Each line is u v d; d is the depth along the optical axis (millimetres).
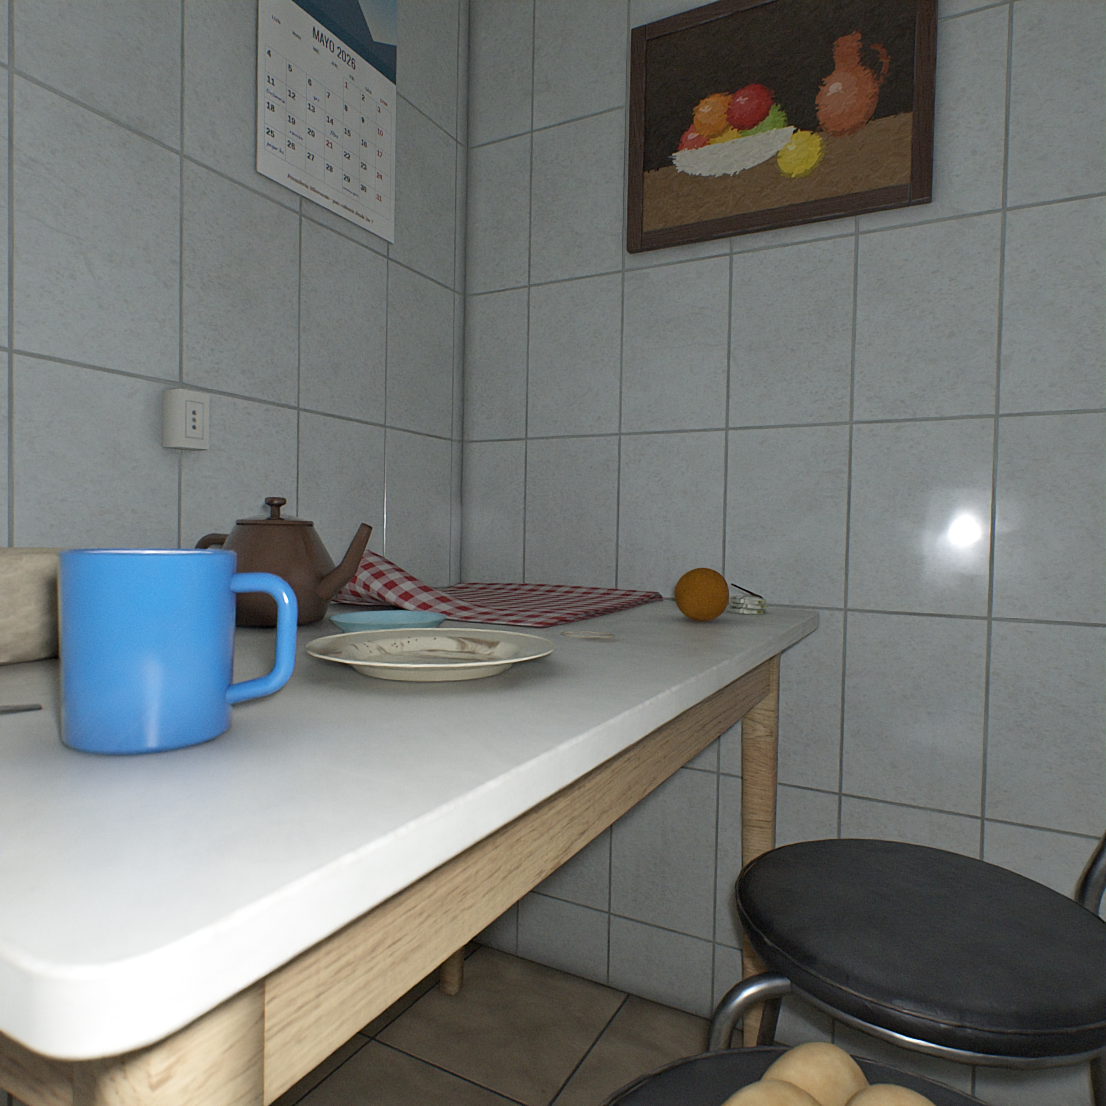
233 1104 273
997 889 820
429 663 594
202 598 369
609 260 1402
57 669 565
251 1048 279
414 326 1417
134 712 353
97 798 300
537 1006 1359
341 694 499
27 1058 292
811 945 711
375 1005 349
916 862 884
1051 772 1084
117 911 213
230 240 1056
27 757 351
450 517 1538
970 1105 512
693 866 1341
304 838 265
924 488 1157
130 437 937
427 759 360
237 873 237
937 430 1148
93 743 352
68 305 868
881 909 768
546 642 627
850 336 1205
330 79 1205
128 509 938
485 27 1524
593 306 1419
